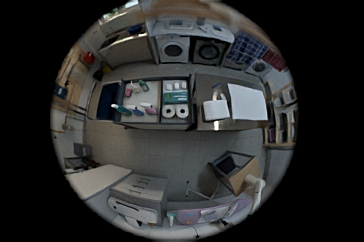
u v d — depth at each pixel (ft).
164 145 5.526
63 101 3.178
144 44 4.694
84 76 5.038
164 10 0.213
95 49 5.194
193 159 5.292
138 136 5.683
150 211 1.943
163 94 3.253
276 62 1.099
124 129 5.802
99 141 5.691
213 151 5.324
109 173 3.750
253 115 2.764
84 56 3.926
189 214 2.145
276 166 3.205
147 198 2.517
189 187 4.914
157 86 3.326
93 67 6.027
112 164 5.335
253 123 2.720
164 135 5.642
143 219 1.749
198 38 4.112
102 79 6.815
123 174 4.176
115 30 3.953
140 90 3.328
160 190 3.363
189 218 2.083
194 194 4.774
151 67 6.662
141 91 3.318
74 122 4.614
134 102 3.245
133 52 5.272
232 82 3.057
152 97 3.249
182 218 2.099
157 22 4.189
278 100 3.583
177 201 4.481
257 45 0.759
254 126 2.696
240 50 1.072
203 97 2.971
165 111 2.799
